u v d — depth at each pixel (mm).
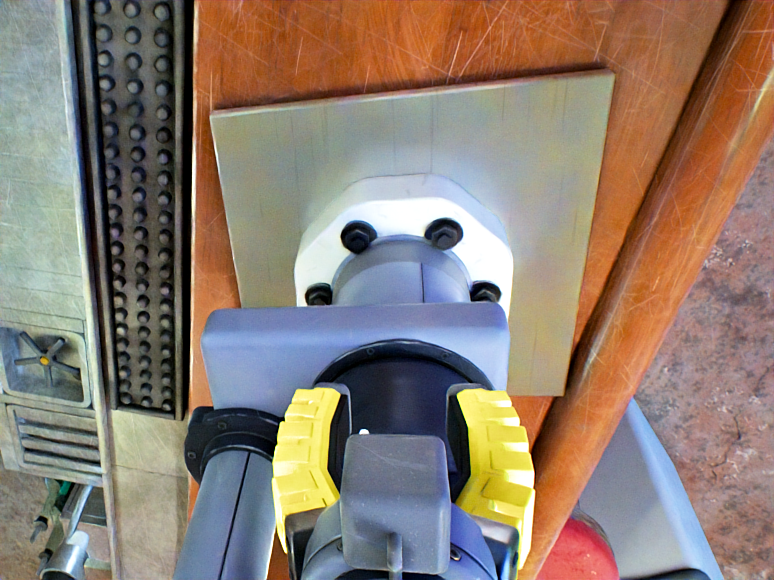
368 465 155
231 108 530
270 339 408
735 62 429
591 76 453
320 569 168
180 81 537
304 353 406
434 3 459
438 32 469
